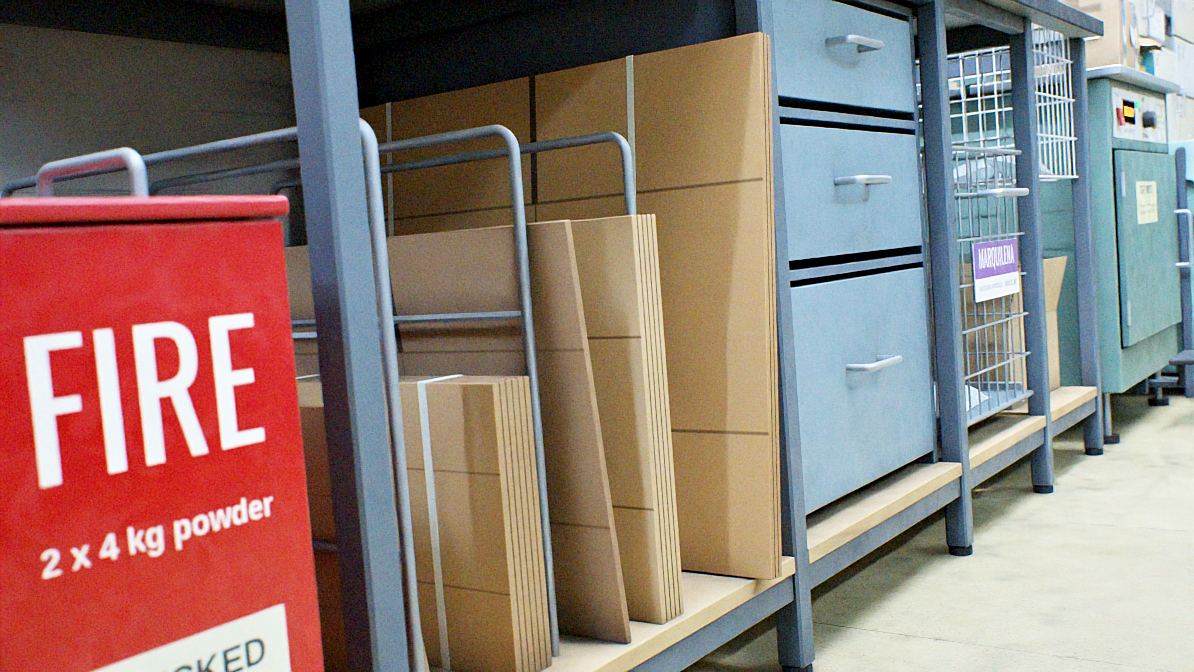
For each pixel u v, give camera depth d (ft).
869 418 5.069
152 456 2.124
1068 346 8.198
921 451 5.544
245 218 2.369
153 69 4.916
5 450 1.910
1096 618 4.702
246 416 2.289
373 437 2.619
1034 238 6.747
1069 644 4.442
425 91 5.233
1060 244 8.160
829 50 4.821
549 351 3.380
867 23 5.137
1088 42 8.221
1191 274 9.807
